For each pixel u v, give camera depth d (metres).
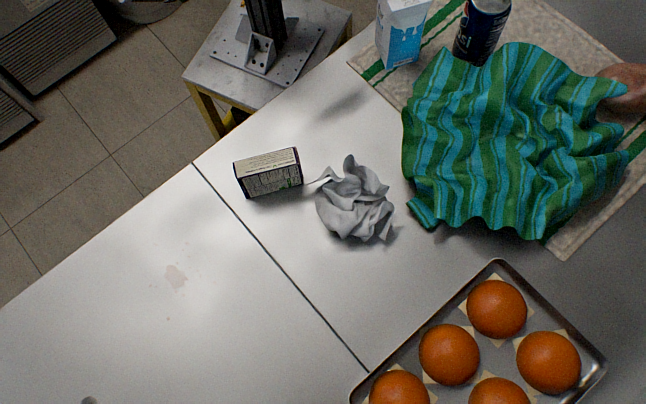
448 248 0.707
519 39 0.807
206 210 0.748
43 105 1.912
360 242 0.718
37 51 1.778
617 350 0.651
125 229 0.745
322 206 0.704
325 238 0.723
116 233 0.744
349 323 0.682
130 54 1.965
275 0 1.205
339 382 0.658
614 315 0.665
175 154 1.812
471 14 0.697
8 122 1.780
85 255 0.736
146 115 1.871
